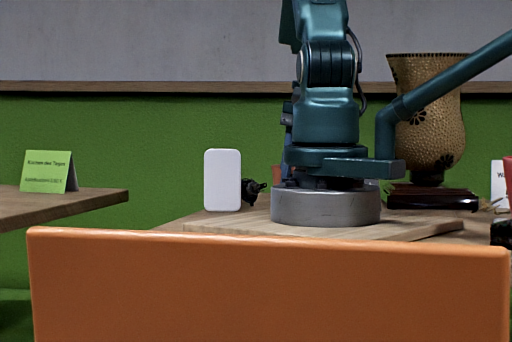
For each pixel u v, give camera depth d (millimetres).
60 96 2418
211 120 2322
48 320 897
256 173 2304
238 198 1626
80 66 2463
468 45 2220
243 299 844
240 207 1689
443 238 1356
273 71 2338
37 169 1931
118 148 2387
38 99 2431
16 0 2493
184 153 2345
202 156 2334
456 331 802
